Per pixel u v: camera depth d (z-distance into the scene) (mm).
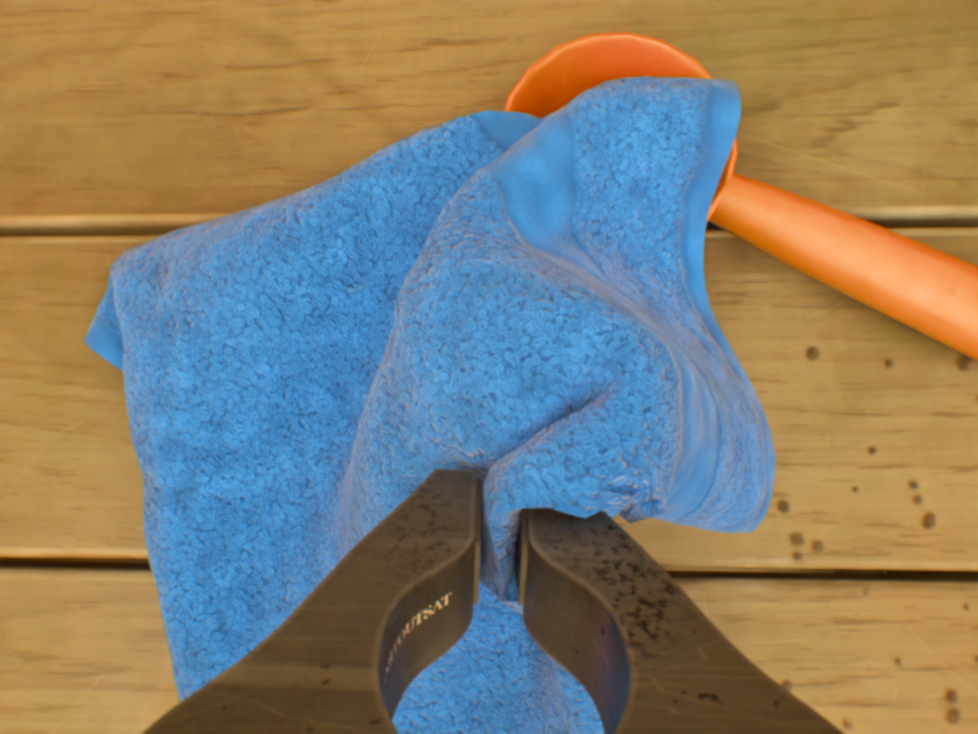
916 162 220
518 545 140
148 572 216
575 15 232
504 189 157
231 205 229
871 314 214
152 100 236
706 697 98
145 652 211
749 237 199
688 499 150
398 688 121
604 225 174
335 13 237
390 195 192
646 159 171
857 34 226
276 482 203
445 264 146
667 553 208
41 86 239
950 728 197
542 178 161
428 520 129
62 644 213
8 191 234
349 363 201
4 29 242
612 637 112
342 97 232
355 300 198
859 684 200
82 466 220
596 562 120
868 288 195
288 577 199
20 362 226
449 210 155
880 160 221
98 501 218
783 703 97
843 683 200
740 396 178
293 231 191
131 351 197
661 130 168
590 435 130
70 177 233
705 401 147
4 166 235
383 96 232
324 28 236
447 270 145
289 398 199
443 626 126
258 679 99
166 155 233
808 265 198
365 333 201
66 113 237
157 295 197
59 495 219
